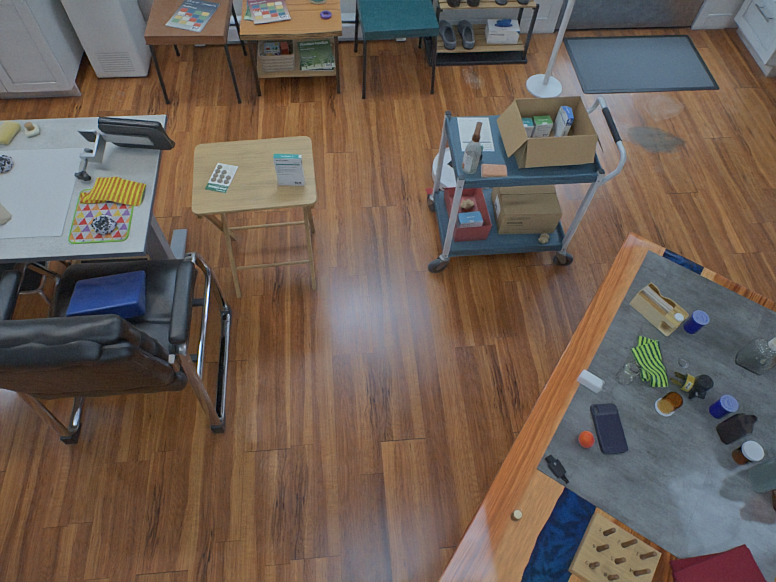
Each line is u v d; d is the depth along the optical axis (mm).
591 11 3855
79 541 2182
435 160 3188
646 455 1659
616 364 1809
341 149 3310
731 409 1665
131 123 2104
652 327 1883
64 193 2129
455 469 2371
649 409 1733
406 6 3291
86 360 1586
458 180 2305
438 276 2871
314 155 3278
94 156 2130
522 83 3668
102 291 2102
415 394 2538
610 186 3227
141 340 1759
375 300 2786
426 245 2969
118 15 3204
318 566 2164
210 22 3154
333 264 2888
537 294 2834
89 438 2389
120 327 1616
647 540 1540
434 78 3497
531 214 2693
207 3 3237
